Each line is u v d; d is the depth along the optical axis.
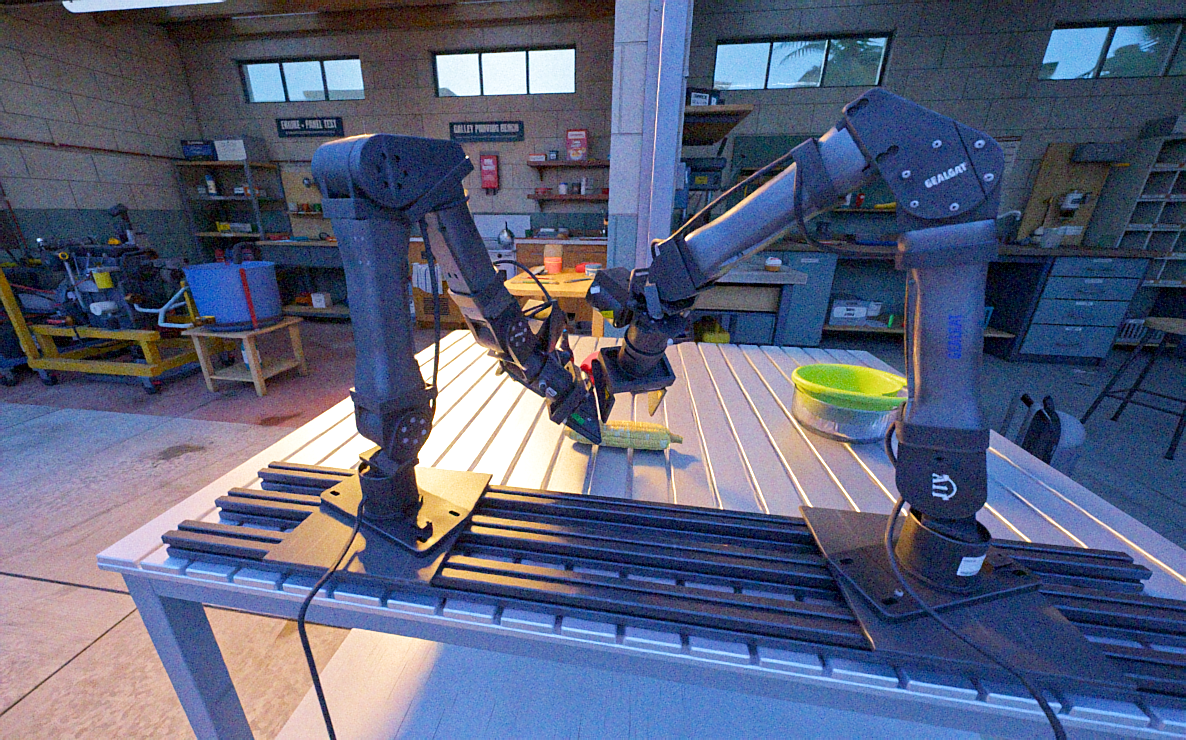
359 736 0.762
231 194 4.680
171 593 0.506
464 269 0.499
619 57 1.184
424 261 3.995
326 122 4.254
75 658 1.124
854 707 0.395
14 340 2.886
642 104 1.213
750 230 0.428
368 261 0.401
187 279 2.512
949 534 0.392
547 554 0.479
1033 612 0.386
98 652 1.139
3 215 2.456
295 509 0.521
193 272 2.450
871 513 0.513
